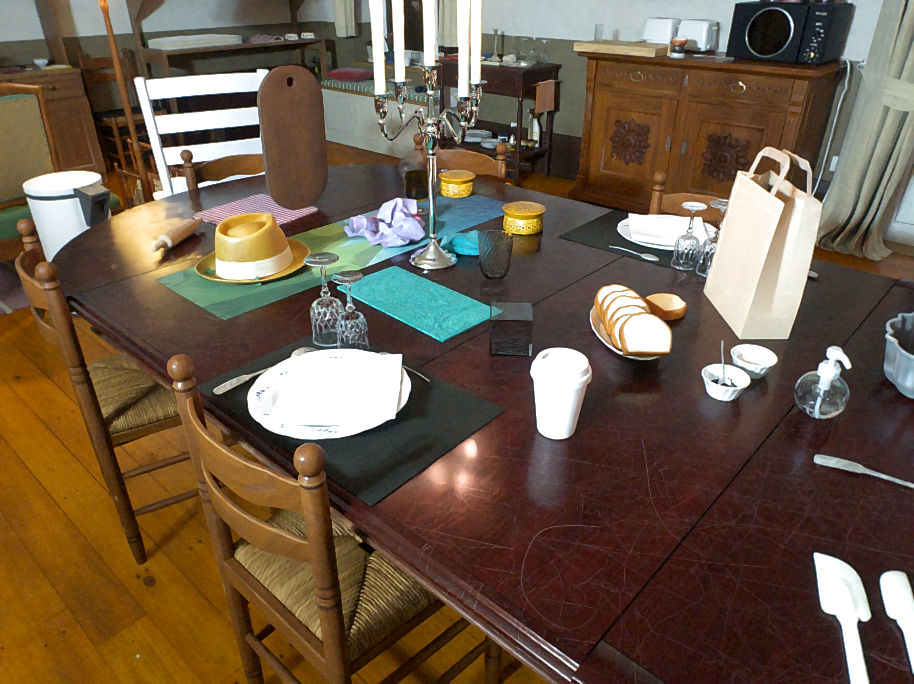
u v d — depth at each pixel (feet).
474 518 2.906
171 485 6.780
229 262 5.030
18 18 15.085
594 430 3.456
